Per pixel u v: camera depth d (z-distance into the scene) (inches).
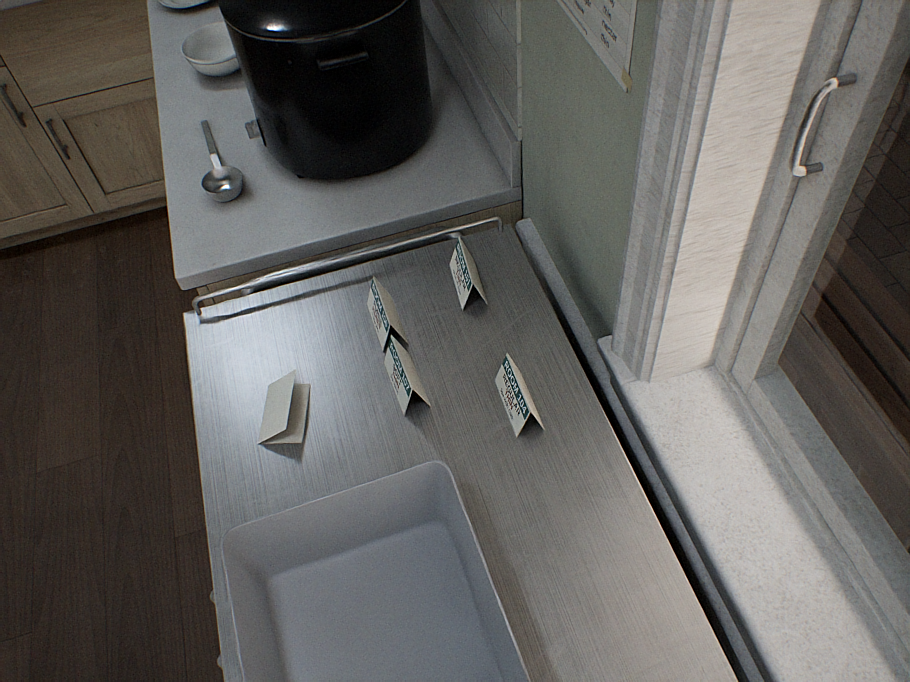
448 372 41.49
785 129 29.29
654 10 29.22
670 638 32.47
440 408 40.19
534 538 35.58
